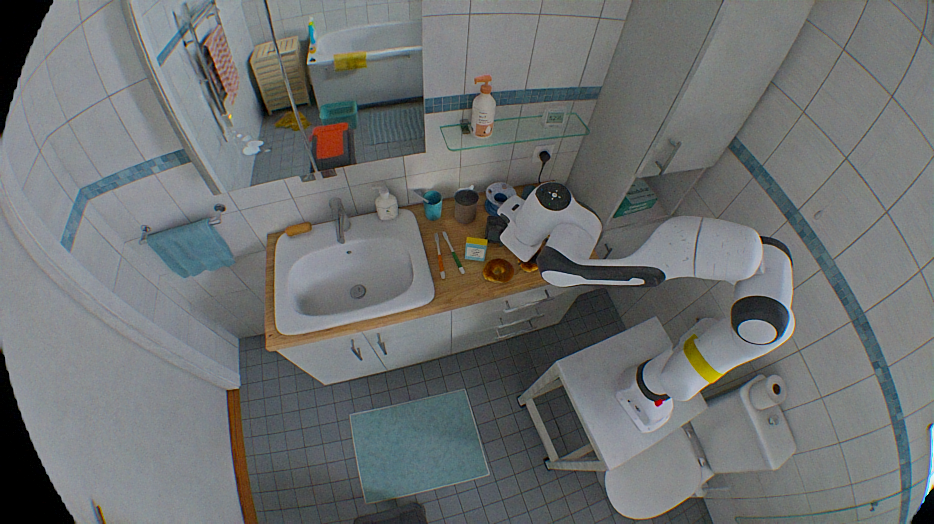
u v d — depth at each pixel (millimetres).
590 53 1015
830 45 649
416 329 1221
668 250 563
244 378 1621
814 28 677
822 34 659
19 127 263
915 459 390
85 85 462
